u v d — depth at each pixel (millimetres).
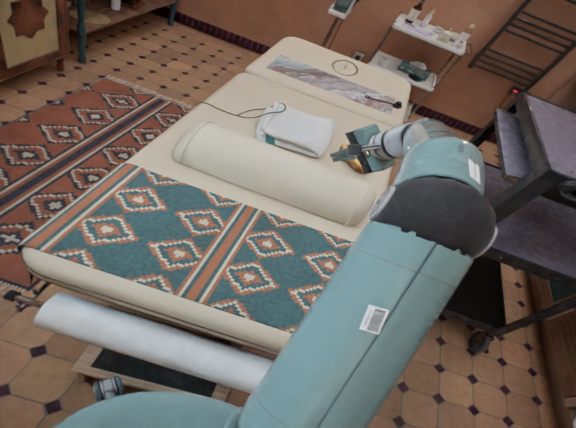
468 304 1760
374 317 318
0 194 1641
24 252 803
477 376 1726
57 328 820
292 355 337
